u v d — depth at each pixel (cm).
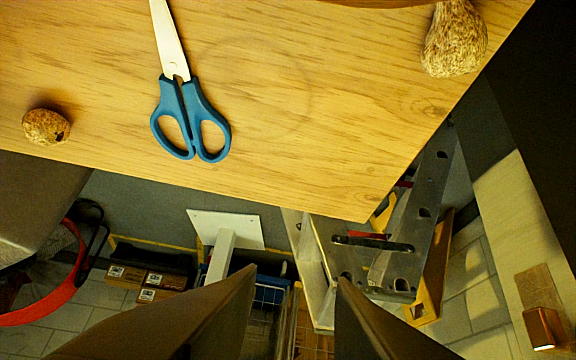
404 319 212.3
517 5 14.8
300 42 17.3
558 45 39.3
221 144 24.2
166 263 256.1
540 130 25.1
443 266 156.8
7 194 94.4
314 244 114.0
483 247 155.4
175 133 23.8
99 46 18.9
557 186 21.3
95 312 264.6
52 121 22.0
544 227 19.1
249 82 19.7
